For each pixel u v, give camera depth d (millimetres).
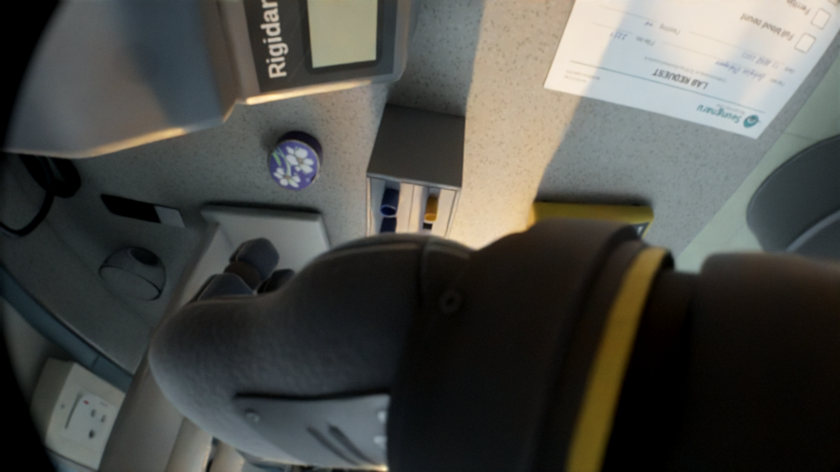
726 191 279
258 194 309
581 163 268
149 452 235
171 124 120
